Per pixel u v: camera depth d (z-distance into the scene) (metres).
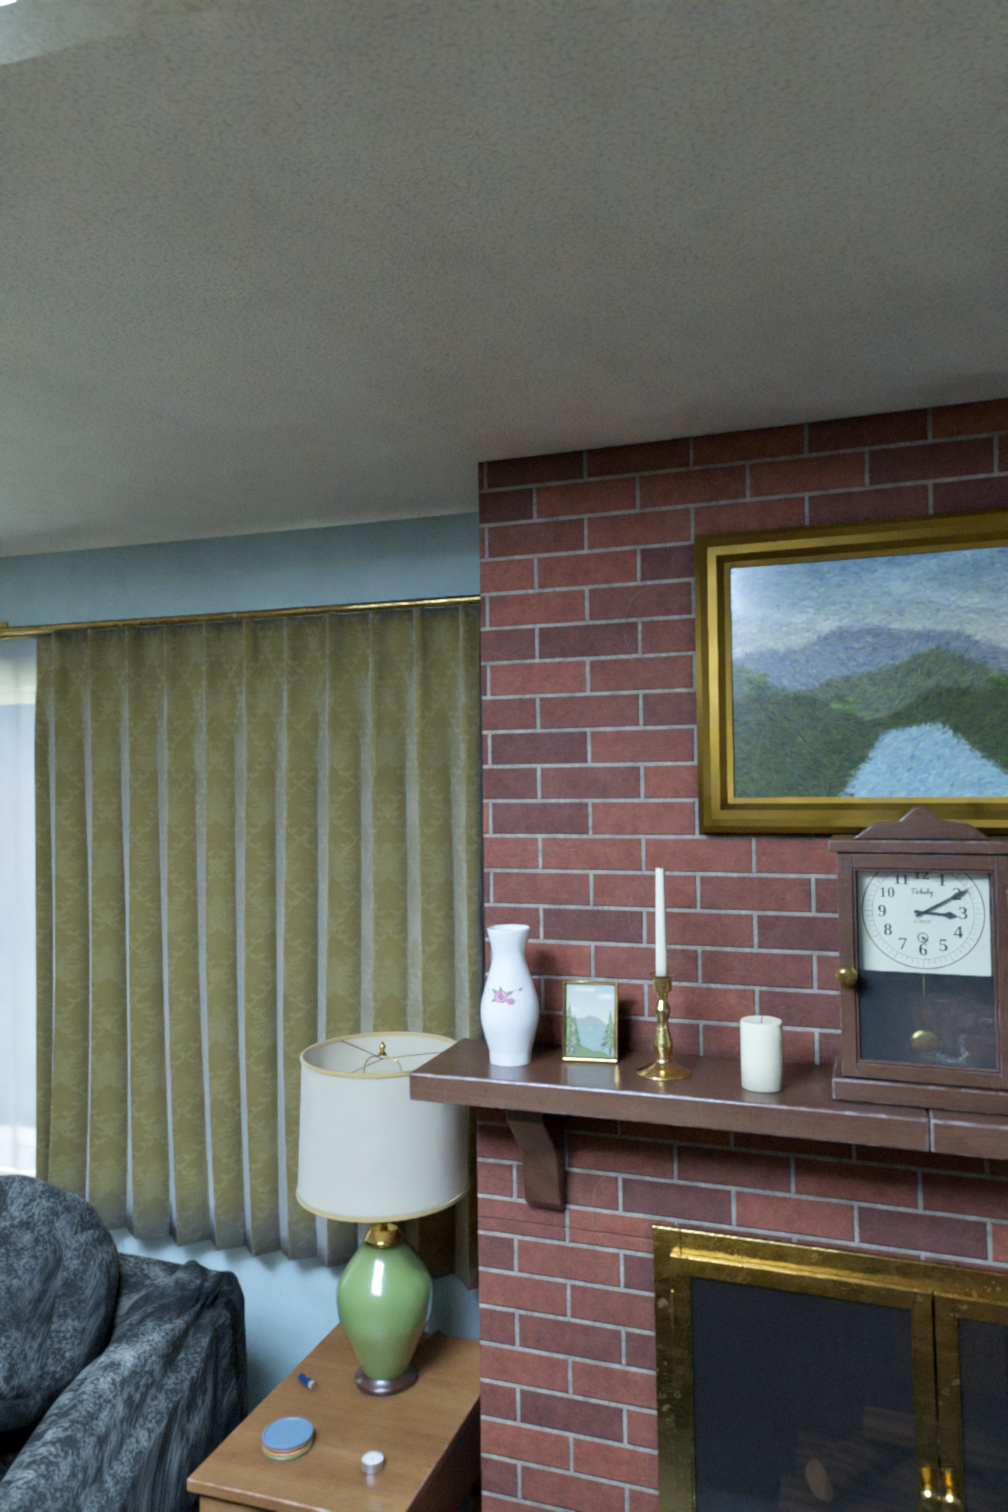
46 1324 2.221
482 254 1.303
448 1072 1.913
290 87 0.989
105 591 2.931
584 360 1.640
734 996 1.988
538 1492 2.046
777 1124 1.709
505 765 2.137
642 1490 1.981
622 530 2.061
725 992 1.993
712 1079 1.850
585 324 1.509
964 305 1.478
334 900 2.583
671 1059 1.887
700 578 1.970
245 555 2.788
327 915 2.576
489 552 2.151
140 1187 2.759
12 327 1.503
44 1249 2.256
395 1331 2.181
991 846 1.657
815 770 1.930
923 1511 1.799
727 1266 1.902
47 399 1.786
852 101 1.025
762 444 1.976
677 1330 1.931
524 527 2.127
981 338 1.592
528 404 1.831
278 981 2.667
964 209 1.226
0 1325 2.189
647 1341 1.979
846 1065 1.729
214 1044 2.694
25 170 1.121
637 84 0.992
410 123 1.044
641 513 2.049
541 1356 2.045
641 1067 1.901
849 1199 1.864
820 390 1.791
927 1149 1.638
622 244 1.284
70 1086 2.854
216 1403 2.165
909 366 1.695
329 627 2.587
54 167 1.116
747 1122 1.724
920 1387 1.800
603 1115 1.802
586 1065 1.945
